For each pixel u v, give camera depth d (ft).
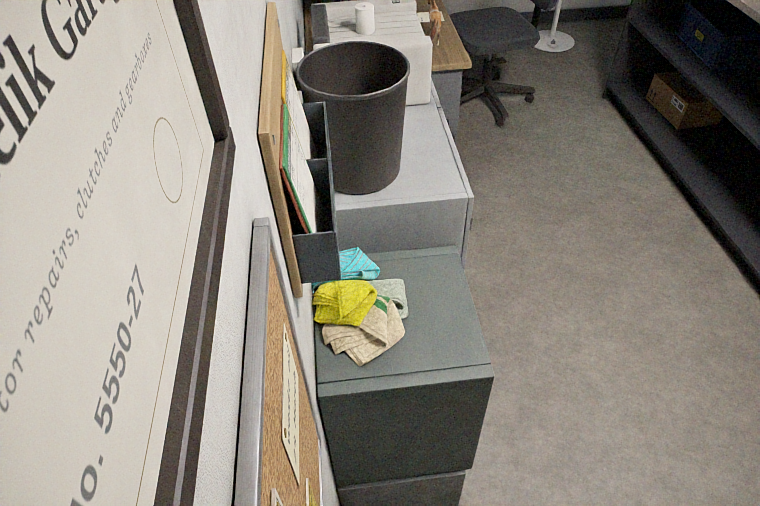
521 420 6.324
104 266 0.655
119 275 0.696
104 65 0.714
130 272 0.731
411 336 4.024
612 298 7.538
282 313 2.060
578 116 10.688
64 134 0.591
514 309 7.442
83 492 0.556
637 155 9.778
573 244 8.273
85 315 0.597
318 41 5.383
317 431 2.962
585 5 13.458
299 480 2.067
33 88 0.538
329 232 2.648
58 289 0.547
